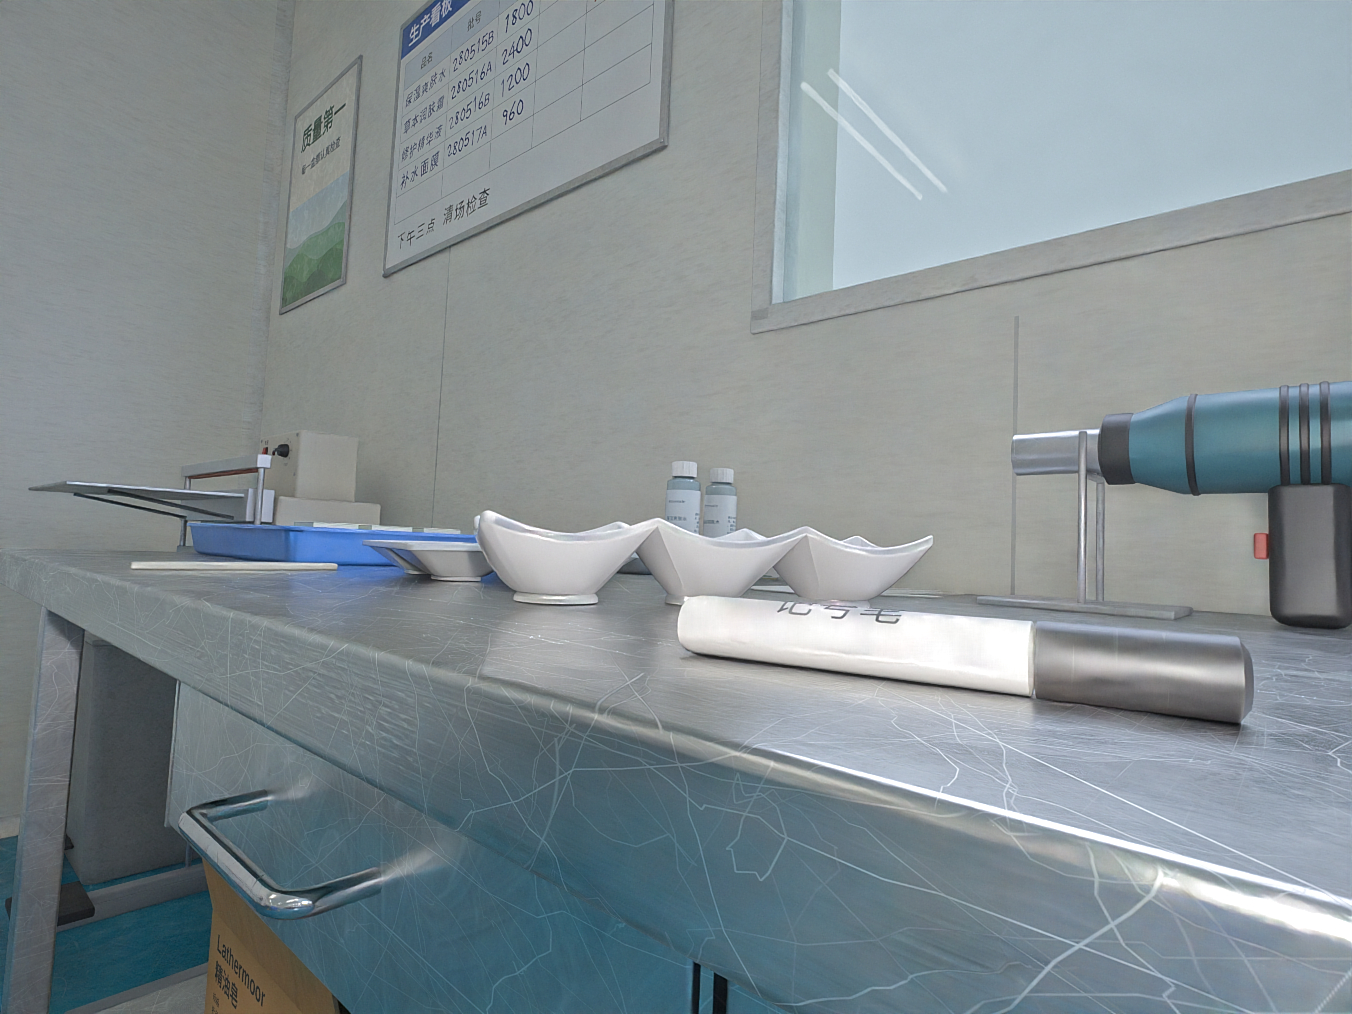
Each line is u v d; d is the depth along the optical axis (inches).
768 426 37.13
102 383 76.93
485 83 57.96
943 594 27.77
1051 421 28.15
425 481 59.96
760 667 8.12
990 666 6.94
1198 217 25.25
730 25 41.03
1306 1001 2.86
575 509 46.85
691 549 15.48
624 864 5.37
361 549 30.88
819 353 35.43
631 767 5.40
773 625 8.13
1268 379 23.82
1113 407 26.76
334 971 11.61
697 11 42.88
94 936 53.68
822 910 4.28
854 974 4.11
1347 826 3.75
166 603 14.04
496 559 14.80
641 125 45.07
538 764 6.13
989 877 3.67
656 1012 7.09
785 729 5.30
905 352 32.42
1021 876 3.57
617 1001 7.45
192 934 54.50
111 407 77.48
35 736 32.32
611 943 7.57
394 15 70.88
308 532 29.16
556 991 8.08
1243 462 18.74
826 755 4.66
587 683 6.74
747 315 38.60
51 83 74.04
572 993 7.91
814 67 47.08
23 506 72.14
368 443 67.52
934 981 3.81
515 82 55.04
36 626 72.78
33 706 32.80
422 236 63.06
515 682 6.66
